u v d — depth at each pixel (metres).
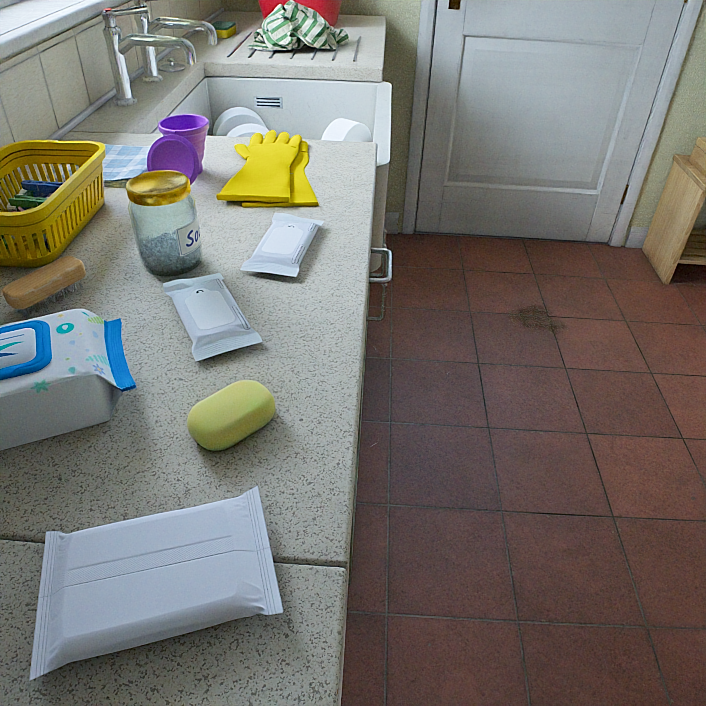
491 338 2.103
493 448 1.705
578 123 2.329
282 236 0.779
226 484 0.487
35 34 0.944
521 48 2.166
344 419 0.548
